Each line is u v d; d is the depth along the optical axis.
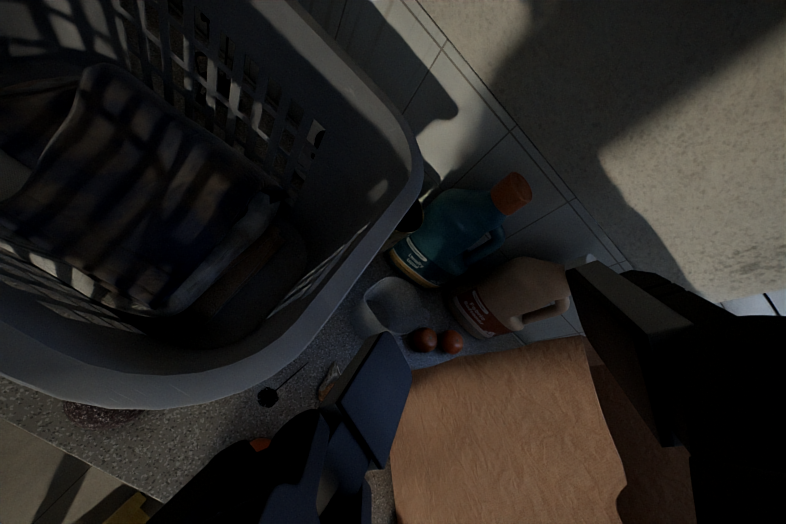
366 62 0.440
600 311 0.051
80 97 0.335
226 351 0.288
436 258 0.514
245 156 0.402
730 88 0.299
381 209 0.301
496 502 0.287
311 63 0.314
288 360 0.186
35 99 0.327
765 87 0.288
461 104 0.420
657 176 0.379
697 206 0.382
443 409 0.363
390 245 0.460
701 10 0.273
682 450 0.278
